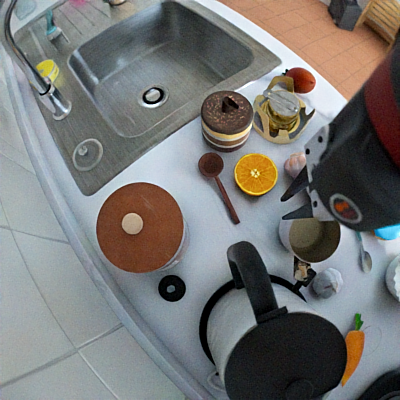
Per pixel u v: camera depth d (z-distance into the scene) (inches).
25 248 9.78
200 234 17.34
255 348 7.70
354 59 64.61
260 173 16.92
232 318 10.45
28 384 4.60
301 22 68.36
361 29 69.08
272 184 16.72
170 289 15.40
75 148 18.94
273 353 7.57
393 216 4.54
